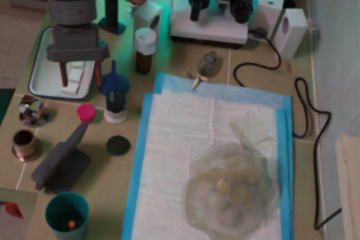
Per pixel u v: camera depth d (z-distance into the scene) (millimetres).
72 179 872
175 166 921
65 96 973
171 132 961
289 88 1085
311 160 978
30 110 906
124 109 934
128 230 837
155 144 945
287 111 1034
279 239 863
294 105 1057
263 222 878
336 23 1032
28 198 892
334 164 910
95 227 838
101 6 1161
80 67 1036
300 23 1042
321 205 921
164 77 1050
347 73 920
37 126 937
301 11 1066
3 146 907
